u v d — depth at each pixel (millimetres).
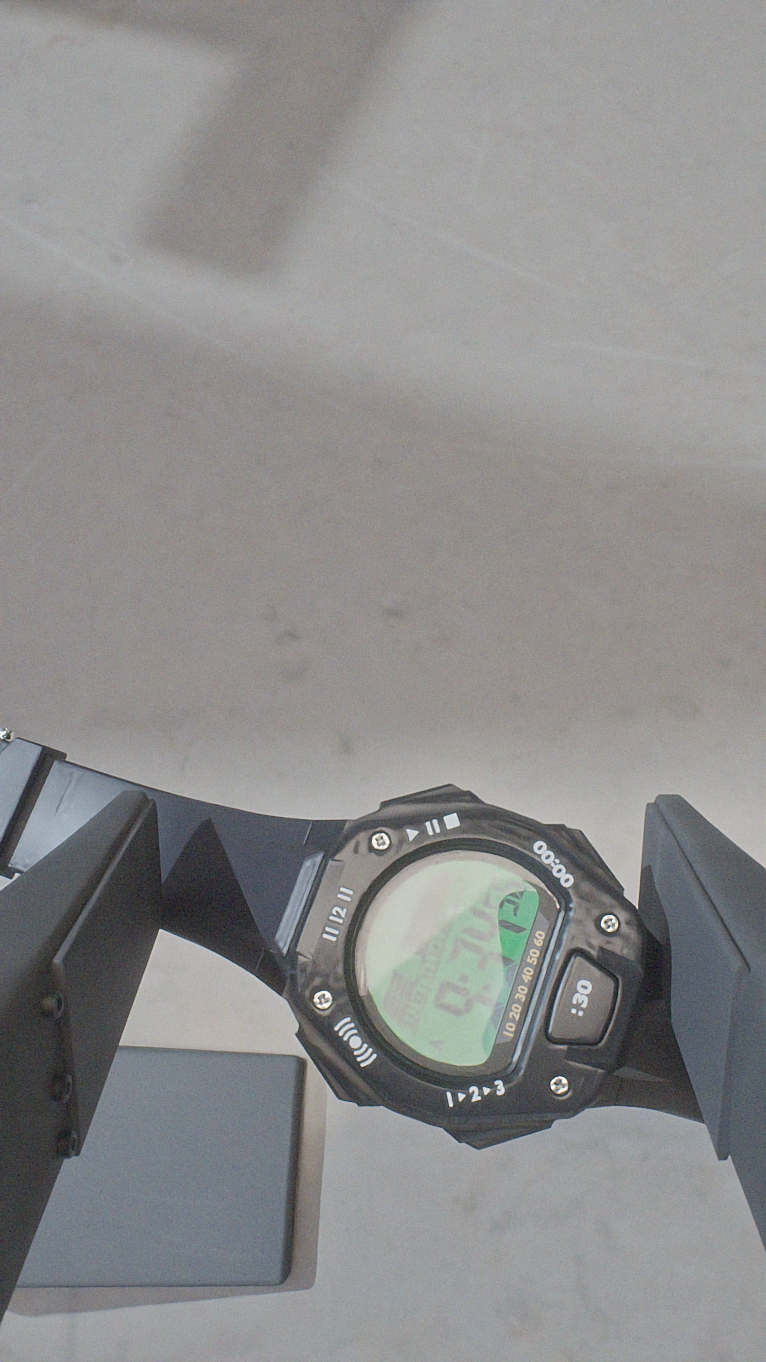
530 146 338
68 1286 246
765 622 293
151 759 298
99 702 303
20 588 314
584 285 324
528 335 321
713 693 289
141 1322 262
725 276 321
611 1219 259
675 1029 136
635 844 281
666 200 329
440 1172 265
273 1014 278
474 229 332
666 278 322
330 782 292
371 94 348
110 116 355
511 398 316
